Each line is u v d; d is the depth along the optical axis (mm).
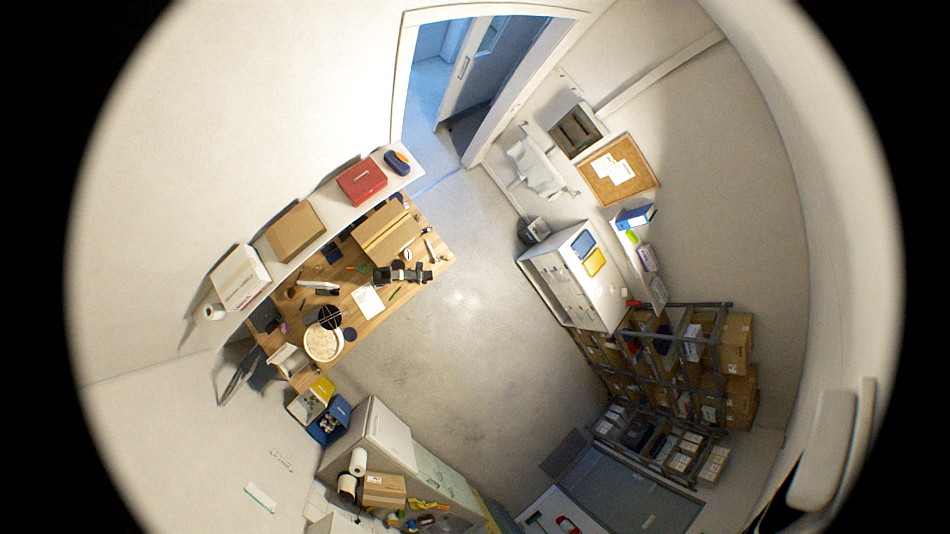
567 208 2323
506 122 2021
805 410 310
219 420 812
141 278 293
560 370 3075
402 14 421
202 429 635
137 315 311
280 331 1310
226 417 887
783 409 1094
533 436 2898
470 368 2663
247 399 1203
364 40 443
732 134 768
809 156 171
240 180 538
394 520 1341
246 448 876
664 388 2095
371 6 335
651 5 558
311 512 914
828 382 135
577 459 3157
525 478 2832
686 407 2076
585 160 1753
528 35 1650
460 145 2758
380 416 1946
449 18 520
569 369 3127
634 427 2654
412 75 2568
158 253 341
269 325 1198
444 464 2339
